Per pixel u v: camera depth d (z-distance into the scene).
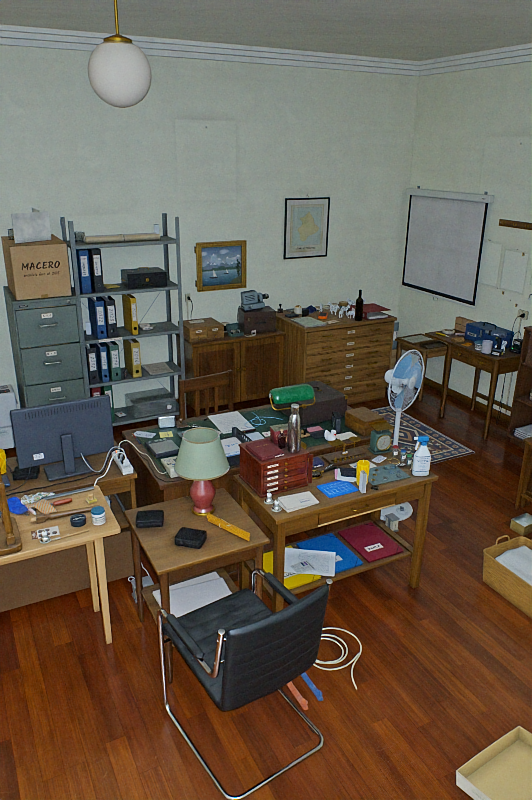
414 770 2.594
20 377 4.997
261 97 5.591
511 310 5.685
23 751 2.654
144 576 3.761
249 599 2.872
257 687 2.369
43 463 3.347
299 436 3.191
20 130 4.825
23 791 2.487
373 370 6.288
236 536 2.972
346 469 3.441
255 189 5.856
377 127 6.218
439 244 6.306
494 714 2.858
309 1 3.691
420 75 6.176
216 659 2.231
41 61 4.733
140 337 5.444
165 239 5.338
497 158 5.551
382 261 6.789
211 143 5.527
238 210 5.850
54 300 4.757
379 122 6.209
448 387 6.589
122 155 5.224
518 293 5.585
